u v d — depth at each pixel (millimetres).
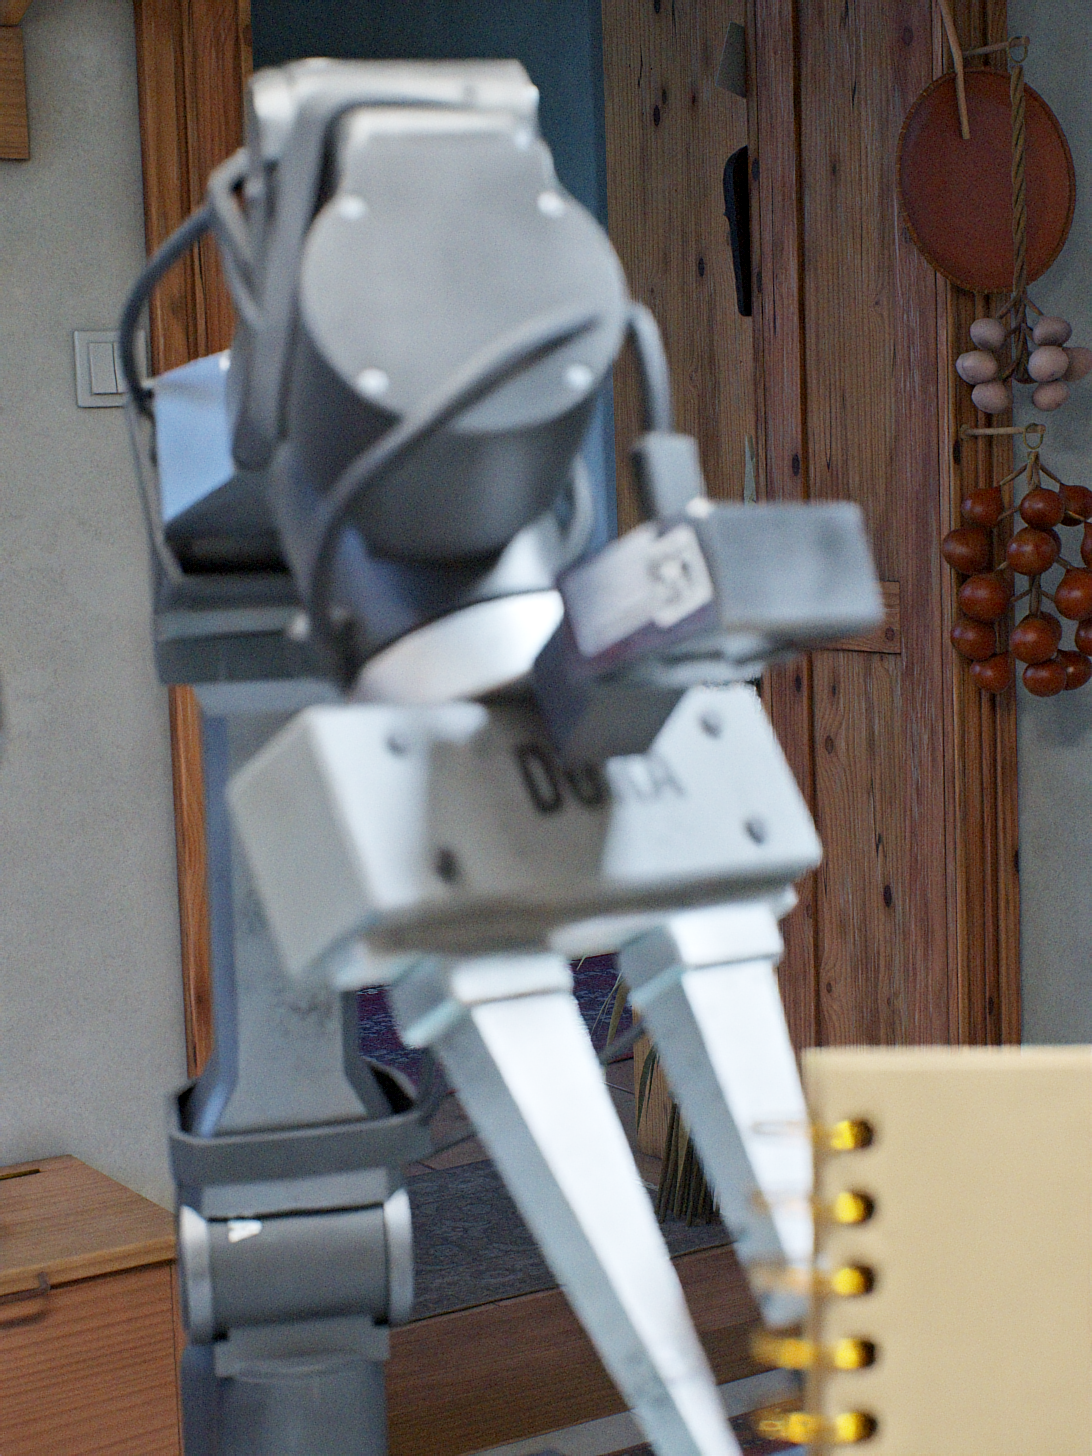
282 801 463
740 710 526
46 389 2704
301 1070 889
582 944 491
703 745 514
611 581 447
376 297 445
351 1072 897
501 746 480
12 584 2700
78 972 2773
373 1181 905
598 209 6633
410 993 462
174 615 826
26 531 2704
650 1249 454
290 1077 889
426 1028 460
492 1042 455
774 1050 496
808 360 3615
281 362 483
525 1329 3495
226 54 2766
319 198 474
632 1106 4685
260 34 8151
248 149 556
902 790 3522
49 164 2687
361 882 446
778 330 3651
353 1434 911
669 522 436
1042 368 3185
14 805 2719
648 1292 449
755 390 3711
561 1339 3450
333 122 470
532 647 483
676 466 455
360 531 478
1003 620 3429
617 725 476
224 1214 897
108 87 2717
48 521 2716
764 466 3707
